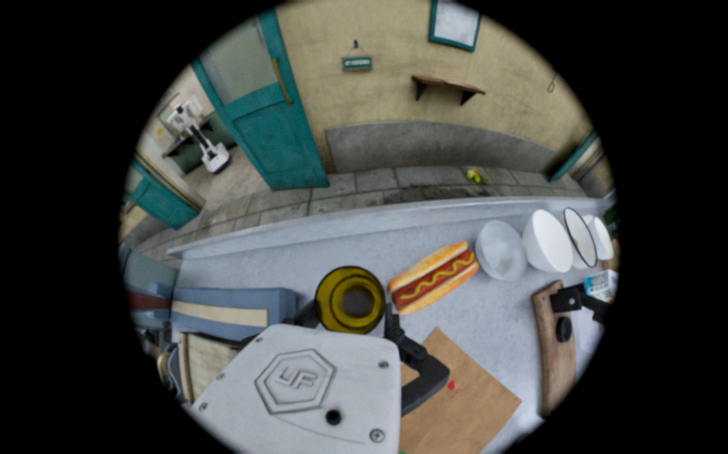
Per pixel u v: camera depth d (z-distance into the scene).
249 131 0.869
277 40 0.336
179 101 1.718
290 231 0.226
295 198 1.489
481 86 0.759
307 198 1.475
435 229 0.267
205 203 1.661
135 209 0.835
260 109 0.726
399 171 1.585
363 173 1.592
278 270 0.246
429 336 0.190
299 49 0.505
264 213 1.432
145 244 1.470
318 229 0.234
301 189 1.542
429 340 0.187
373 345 0.075
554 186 1.531
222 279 0.239
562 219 0.197
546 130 0.954
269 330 0.084
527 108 0.806
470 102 0.919
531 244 0.191
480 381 0.146
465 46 0.476
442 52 0.570
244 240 0.227
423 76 0.761
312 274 0.241
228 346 0.147
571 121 0.665
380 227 0.255
